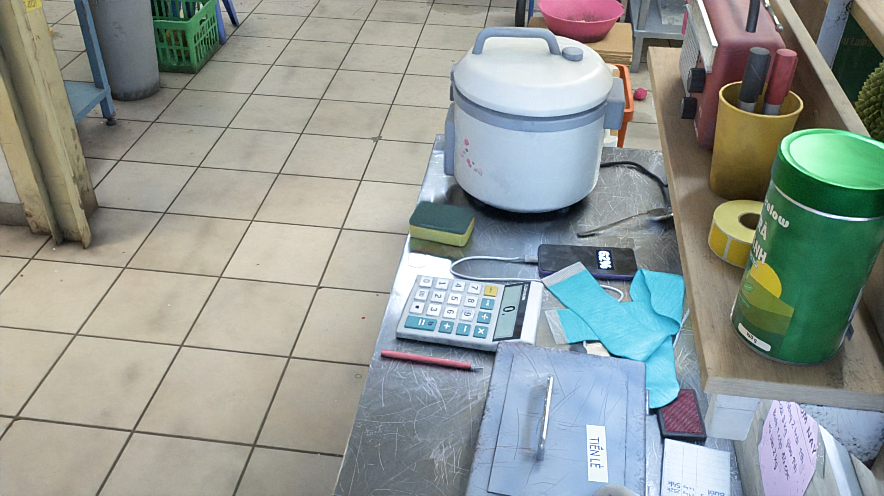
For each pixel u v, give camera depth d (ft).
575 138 4.202
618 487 1.653
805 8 5.430
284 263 8.231
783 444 2.644
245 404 6.701
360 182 9.495
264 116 10.778
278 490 6.024
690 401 3.386
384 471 3.122
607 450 2.858
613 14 10.773
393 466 3.142
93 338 7.312
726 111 2.375
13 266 8.137
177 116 10.749
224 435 6.436
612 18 10.292
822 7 5.119
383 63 12.189
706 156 2.735
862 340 2.014
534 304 3.770
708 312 2.092
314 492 6.015
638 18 11.551
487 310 3.803
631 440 2.903
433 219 4.312
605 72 4.269
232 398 6.752
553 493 2.709
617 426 2.946
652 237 4.386
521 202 4.375
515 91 4.064
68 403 6.686
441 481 3.088
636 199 4.686
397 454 3.189
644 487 2.746
